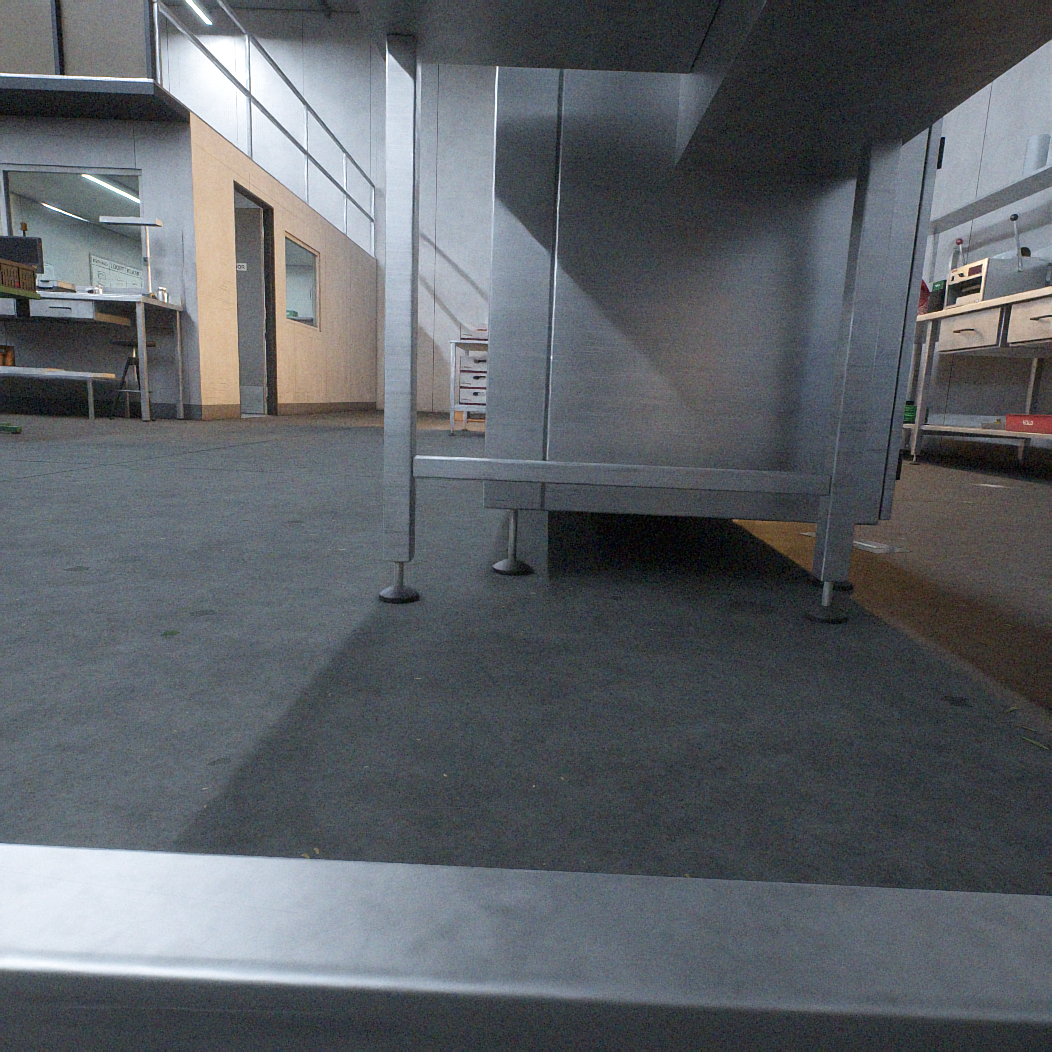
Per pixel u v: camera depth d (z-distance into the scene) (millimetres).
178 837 485
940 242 5748
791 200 1096
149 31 5037
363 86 11075
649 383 1148
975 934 126
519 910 127
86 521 1541
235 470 2580
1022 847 515
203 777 560
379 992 112
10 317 5611
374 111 11135
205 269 5883
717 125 913
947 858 499
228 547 1354
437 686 754
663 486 1020
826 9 638
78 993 113
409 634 912
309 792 546
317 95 11109
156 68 5120
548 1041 113
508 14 859
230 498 1938
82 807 514
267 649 838
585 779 582
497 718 685
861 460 1003
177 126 5545
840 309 1123
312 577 1166
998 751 662
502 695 738
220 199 6090
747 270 1116
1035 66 4689
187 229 5677
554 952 118
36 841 474
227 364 6364
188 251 5707
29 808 510
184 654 812
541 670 811
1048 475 4002
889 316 1124
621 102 1077
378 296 11622
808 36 686
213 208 5973
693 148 1000
